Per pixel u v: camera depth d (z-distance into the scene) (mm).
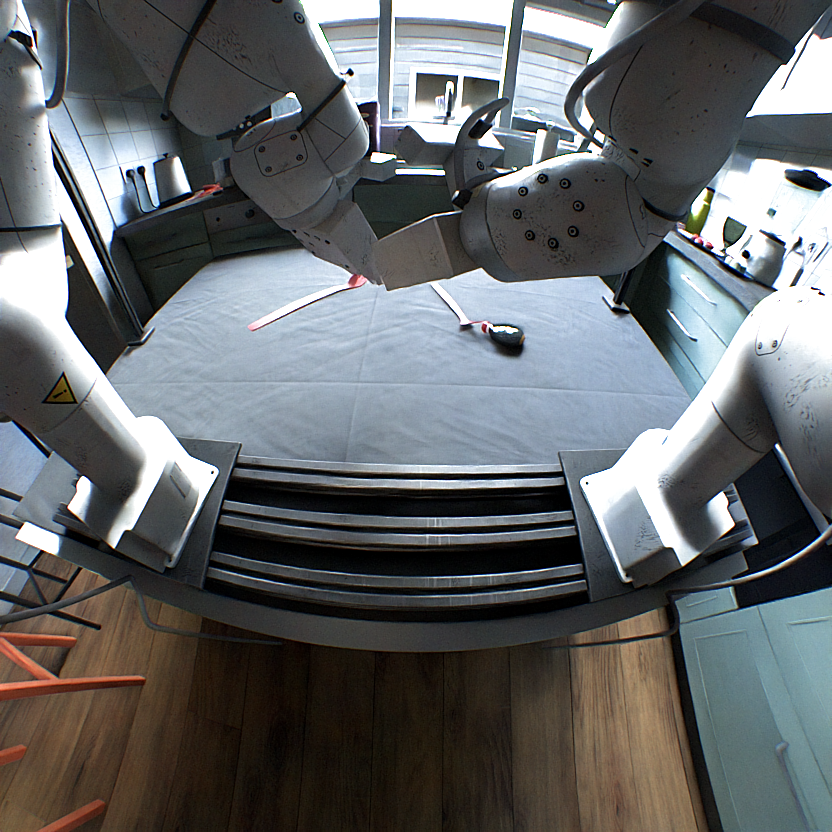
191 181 1102
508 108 1028
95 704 414
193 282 714
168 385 438
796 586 324
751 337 130
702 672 479
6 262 87
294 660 687
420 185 844
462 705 630
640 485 236
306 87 131
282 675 646
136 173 745
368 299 616
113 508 183
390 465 336
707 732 382
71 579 504
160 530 211
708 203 733
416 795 431
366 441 392
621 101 76
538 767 475
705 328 702
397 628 252
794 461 84
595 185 113
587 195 117
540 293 683
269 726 523
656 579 217
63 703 381
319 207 246
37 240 116
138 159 731
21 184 91
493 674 698
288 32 94
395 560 297
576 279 771
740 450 149
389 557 298
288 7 85
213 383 445
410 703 632
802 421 78
